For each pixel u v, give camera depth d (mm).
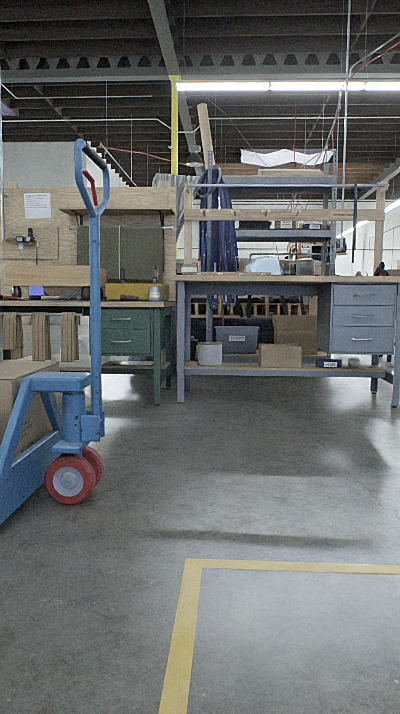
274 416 3377
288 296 7213
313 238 5535
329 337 3658
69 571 1440
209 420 3250
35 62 9262
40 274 3696
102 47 8947
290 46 8779
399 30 8092
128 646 1130
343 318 3624
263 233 5079
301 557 1531
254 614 1251
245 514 1835
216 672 1054
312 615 1248
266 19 8182
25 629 1184
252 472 2281
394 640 1157
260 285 4208
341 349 3649
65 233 4292
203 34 8259
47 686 1010
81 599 1306
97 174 15279
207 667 1068
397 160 15663
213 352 4070
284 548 1586
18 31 8409
